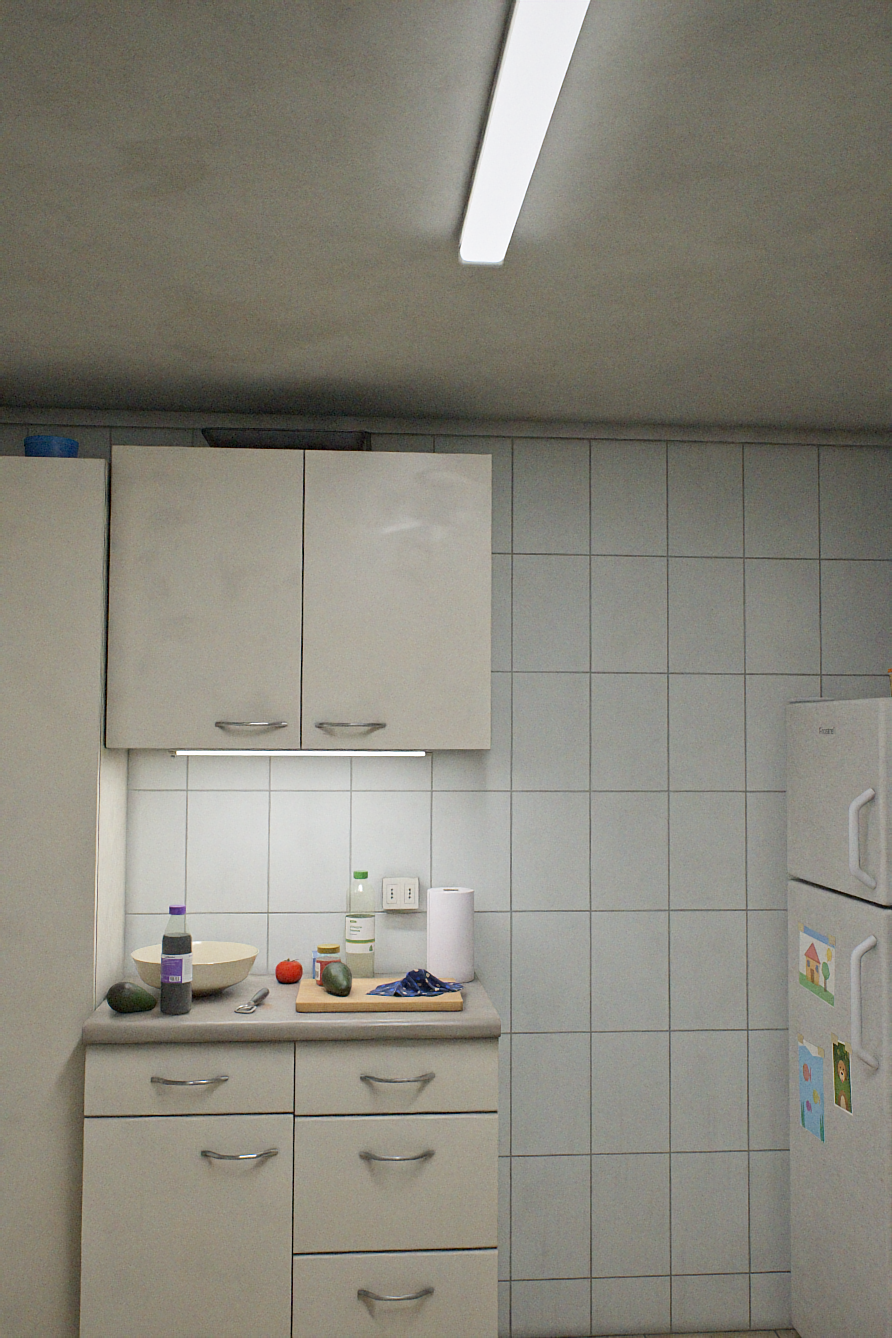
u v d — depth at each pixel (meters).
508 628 3.064
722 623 3.110
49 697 2.608
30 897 2.583
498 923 3.023
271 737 2.682
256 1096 2.493
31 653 2.610
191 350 2.529
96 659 2.620
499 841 3.034
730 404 2.919
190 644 2.678
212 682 2.678
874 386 2.762
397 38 1.392
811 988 2.852
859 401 2.887
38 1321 2.539
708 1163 3.035
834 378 2.702
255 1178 2.484
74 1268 2.551
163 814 2.970
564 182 1.752
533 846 3.040
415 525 2.733
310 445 2.756
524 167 1.602
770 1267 3.034
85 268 2.086
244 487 2.706
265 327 2.384
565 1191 3.002
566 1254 2.994
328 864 2.996
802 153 1.661
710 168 1.706
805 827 2.900
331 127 1.596
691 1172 3.030
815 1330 2.810
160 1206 2.466
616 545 3.098
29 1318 2.538
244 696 2.682
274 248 1.995
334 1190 2.496
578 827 3.052
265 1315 2.471
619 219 1.876
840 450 3.160
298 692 2.692
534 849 3.040
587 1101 3.018
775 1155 3.050
